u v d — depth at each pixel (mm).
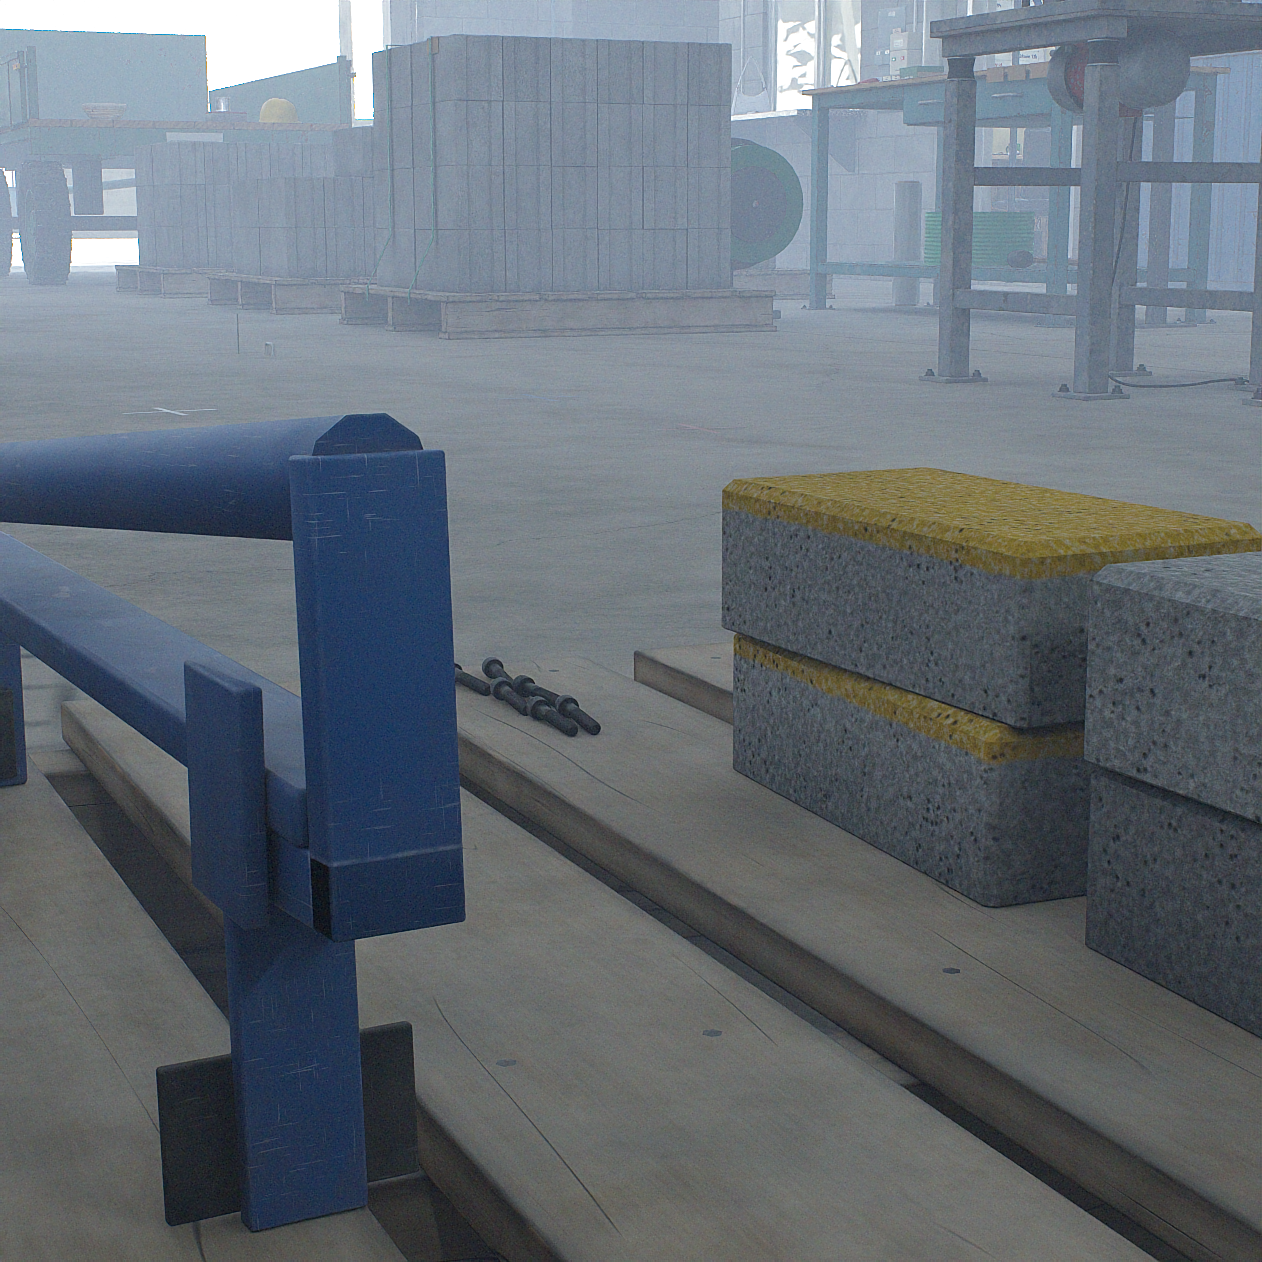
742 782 866
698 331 6756
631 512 2642
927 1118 542
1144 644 624
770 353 5752
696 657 1113
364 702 413
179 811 825
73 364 5359
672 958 660
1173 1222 511
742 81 13703
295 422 434
